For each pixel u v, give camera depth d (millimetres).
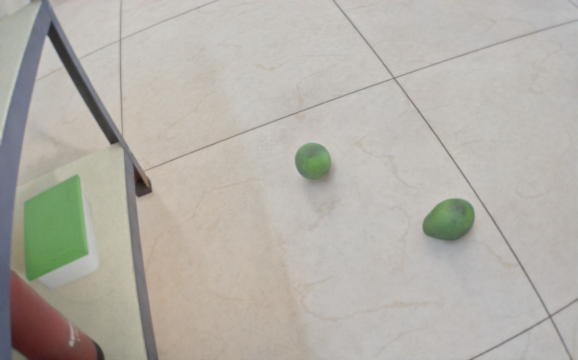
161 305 835
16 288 484
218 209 946
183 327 800
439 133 952
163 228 945
